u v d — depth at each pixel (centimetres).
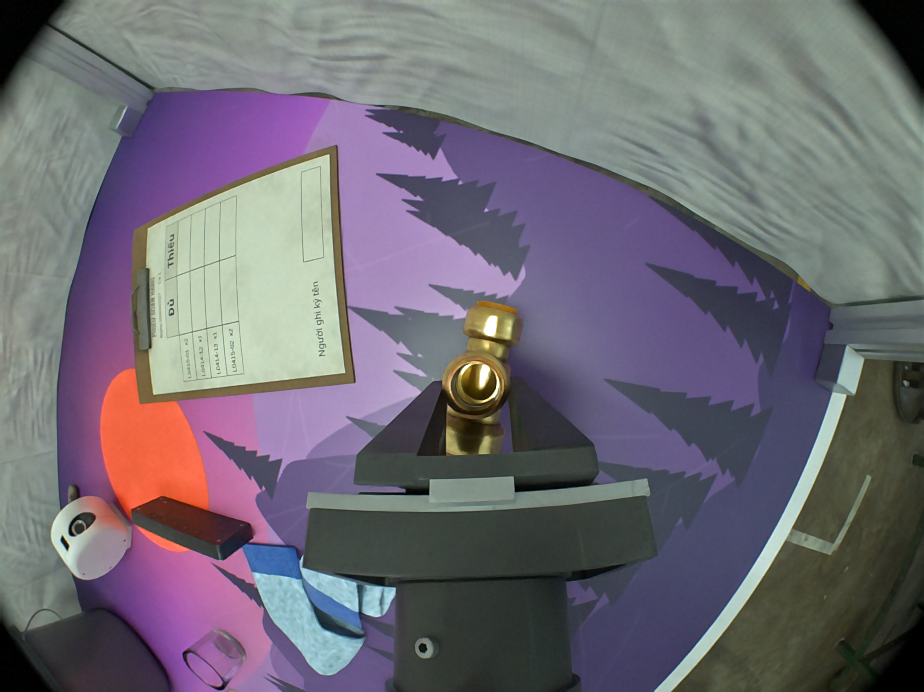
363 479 10.3
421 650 7.6
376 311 31.4
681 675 28.8
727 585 27.9
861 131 9.0
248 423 33.4
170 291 34.0
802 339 26.5
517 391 16.8
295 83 29.9
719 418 27.9
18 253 26.0
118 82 28.4
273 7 17.3
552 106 22.7
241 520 34.1
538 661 7.4
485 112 27.0
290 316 32.0
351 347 31.7
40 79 17.4
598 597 29.7
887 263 15.1
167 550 36.4
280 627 33.5
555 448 10.5
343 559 8.8
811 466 26.7
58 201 30.3
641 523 8.7
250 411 33.3
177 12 17.1
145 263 34.7
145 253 34.7
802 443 26.6
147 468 36.1
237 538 31.0
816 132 11.5
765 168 17.0
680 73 14.2
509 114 26.0
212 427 34.1
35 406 34.9
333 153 31.2
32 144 21.5
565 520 9.1
